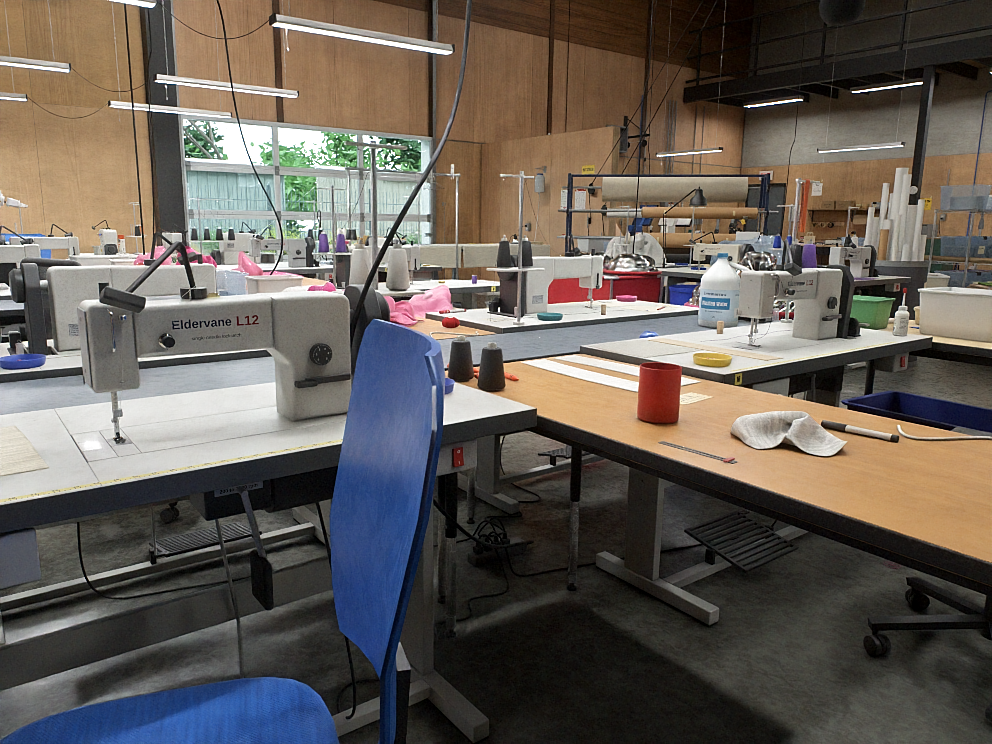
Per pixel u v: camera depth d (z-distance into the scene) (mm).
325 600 2218
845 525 1008
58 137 8544
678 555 2552
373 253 1770
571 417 1503
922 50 11208
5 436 1249
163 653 1936
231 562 2457
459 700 1682
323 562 1669
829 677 1868
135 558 2477
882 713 1732
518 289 2713
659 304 3525
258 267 5998
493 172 11883
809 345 2342
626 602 2228
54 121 8495
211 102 9481
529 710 1727
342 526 1011
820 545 2647
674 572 2426
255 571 1310
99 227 8946
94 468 1098
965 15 12520
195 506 1389
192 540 2400
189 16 9164
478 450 3020
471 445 1425
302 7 9979
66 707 1716
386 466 910
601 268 3284
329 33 4399
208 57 9372
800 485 1122
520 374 1929
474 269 12398
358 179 10825
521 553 2552
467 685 1817
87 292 2076
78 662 1387
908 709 1747
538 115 12683
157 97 8872
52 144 8519
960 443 1354
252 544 2511
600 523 2818
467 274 12329
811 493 1088
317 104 10321
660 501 2217
